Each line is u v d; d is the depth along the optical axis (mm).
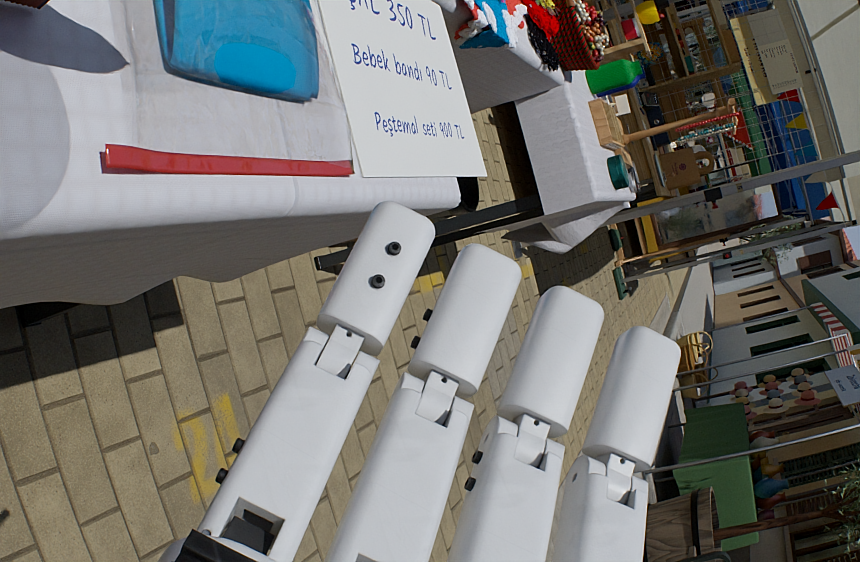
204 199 353
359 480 114
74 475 979
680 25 3762
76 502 966
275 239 563
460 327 134
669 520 3721
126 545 1032
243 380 1435
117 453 1077
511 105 4030
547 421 133
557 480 125
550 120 1504
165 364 1239
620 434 134
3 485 841
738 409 5855
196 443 1260
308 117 465
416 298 2292
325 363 126
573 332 140
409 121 620
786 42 3597
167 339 1260
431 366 131
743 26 6070
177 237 396
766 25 3640
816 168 2830
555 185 1517
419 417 123
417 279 2342
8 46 242
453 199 690
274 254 690
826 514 3488
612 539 119
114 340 1141
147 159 311
